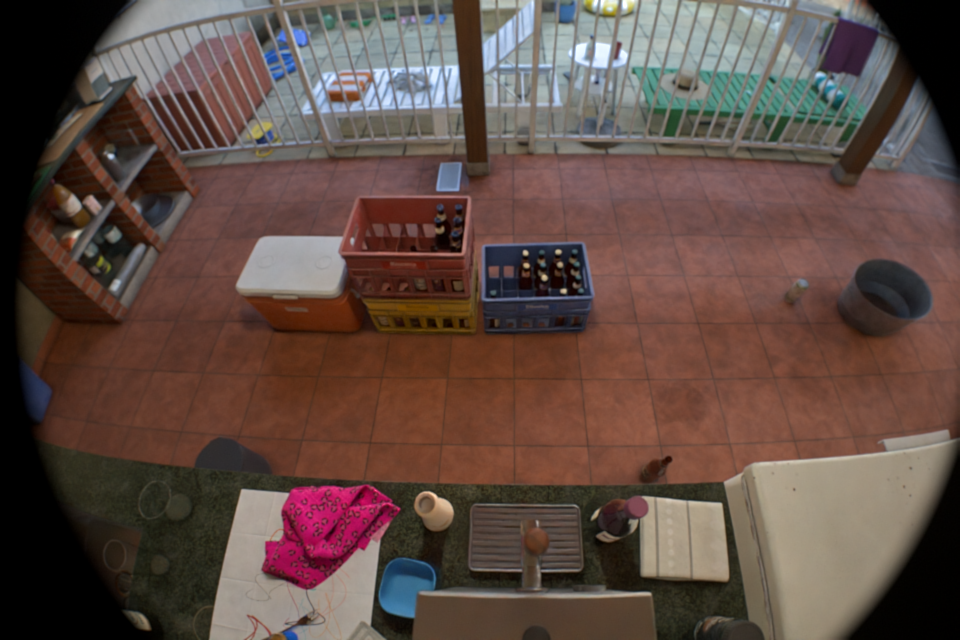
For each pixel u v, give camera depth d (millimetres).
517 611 484
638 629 467
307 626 723
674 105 2798
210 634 702
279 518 838
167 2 2824
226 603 739
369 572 782
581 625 473
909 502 809
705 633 655
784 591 743
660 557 768
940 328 2066
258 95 3501
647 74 3052
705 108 2772
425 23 4412
